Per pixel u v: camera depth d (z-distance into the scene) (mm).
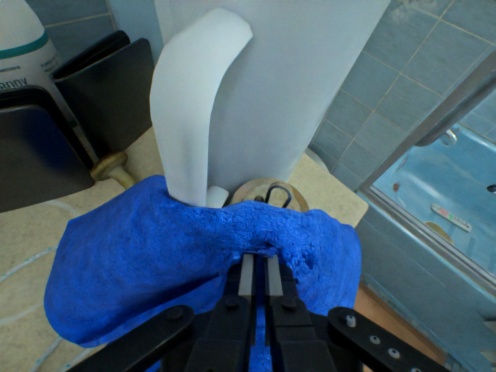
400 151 665
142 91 255
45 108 187
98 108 217
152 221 126
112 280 148
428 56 499
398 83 563
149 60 246
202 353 61
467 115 1130
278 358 67
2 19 176
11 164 186
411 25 491
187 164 96
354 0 92
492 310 725
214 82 78
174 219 119
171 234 123
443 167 1251
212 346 63
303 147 187
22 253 206
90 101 207
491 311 730
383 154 688
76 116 208
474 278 725
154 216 125
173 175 104
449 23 453
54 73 185
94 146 240
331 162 841
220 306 85
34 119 170
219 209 121
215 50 78
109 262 144
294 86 120
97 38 305
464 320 819
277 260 119
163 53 76
